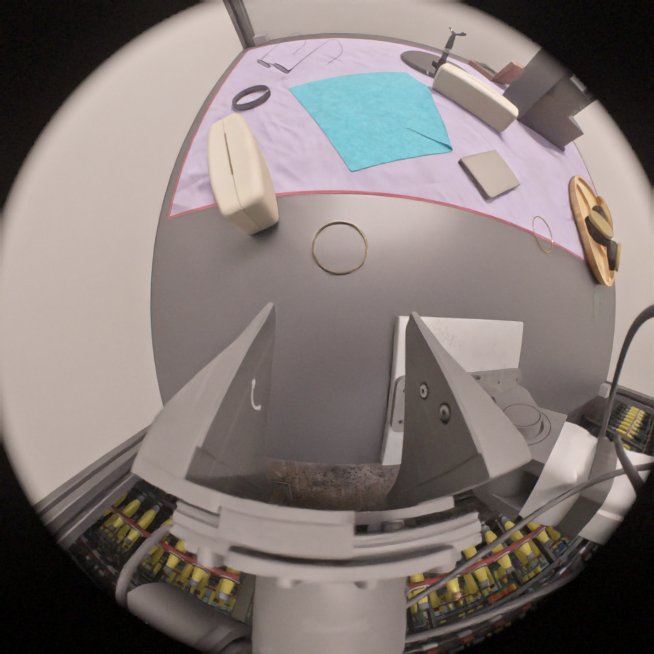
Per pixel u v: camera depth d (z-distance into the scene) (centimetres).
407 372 9.3
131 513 46.6
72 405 8.4
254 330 7.5
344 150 20.0
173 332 23.3
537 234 19.9
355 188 20.7
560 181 17.5
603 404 96.0
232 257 22.1
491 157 17.9
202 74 12.9
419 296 21.9
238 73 17.6
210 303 22.7
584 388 22.0
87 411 10.4
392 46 15.0
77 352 10.3
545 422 8.1
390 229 21.2
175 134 17.4
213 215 21.6
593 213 12.9
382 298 22.0
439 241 21.1
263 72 17.8
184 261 22.3
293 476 108.1
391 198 20.8
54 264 6.2
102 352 14.1
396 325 21.4
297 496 110.2
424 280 21.7
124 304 17.9
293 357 23.0
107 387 14.3
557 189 18.0
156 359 23.9
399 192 20.6
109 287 15.0
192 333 23.2
